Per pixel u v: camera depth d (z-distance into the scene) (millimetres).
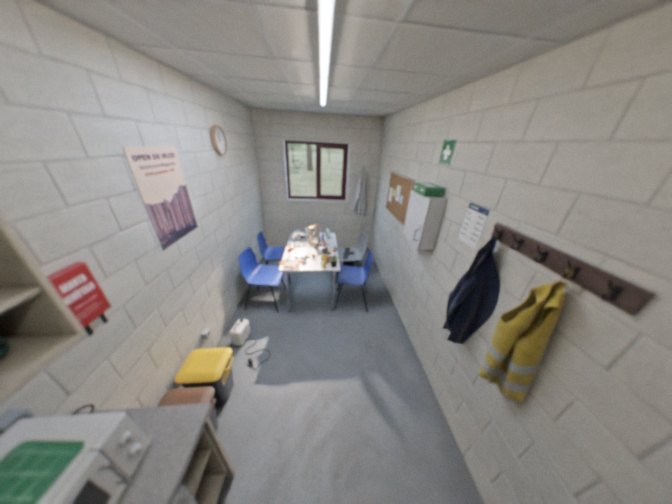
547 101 1027
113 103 1184
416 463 1578
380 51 1139
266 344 2428
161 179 1536
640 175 726
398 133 3024
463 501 1419
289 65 1442
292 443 1644
